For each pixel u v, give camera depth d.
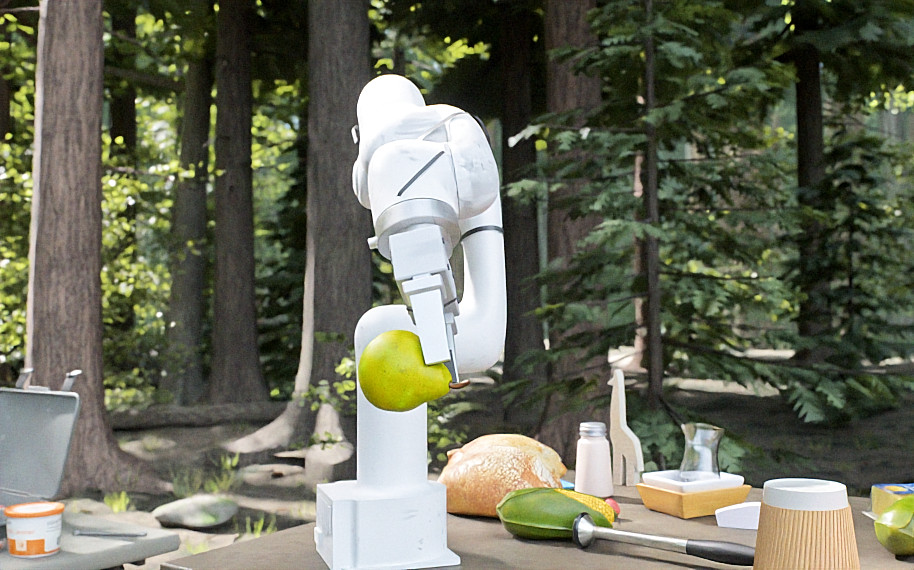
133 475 6.318
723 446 3.473
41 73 6.523
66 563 1.818
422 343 0.746
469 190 0.836
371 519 0.972
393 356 0.740
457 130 0.883
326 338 5.059
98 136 6.635
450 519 1.226
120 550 1.923
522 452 1.251
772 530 0.825
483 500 1.213
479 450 1.268
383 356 0.741
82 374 6.406
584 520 1.059
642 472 3.546
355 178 1.084
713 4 4.289
